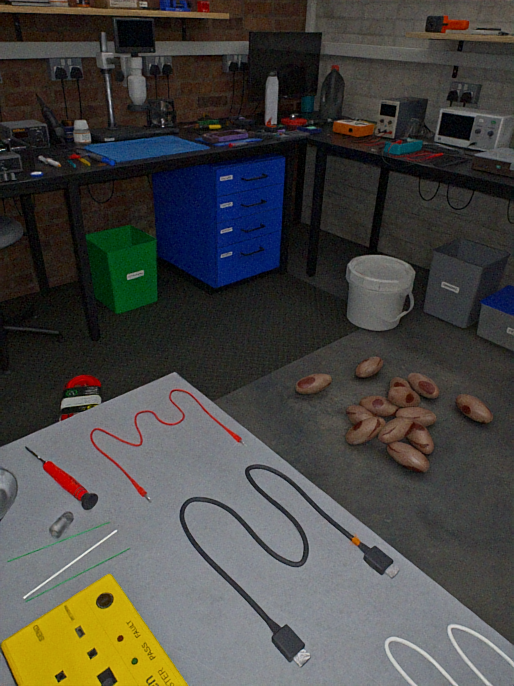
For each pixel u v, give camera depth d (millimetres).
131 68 2108
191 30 2652
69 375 2078
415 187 2953
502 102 2459
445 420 1906
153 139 2384
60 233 2645
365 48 2858
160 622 499
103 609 472
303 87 3056
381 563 548
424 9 2588
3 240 1929
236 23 2801
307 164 3509
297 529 591
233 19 2779
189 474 661
